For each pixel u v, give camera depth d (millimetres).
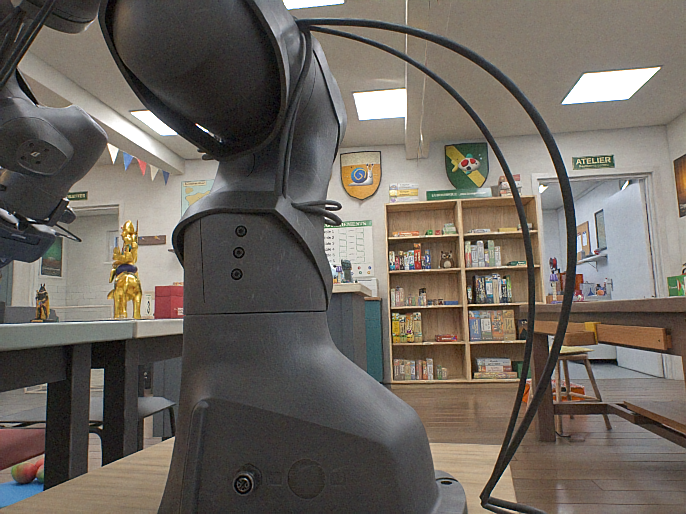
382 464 303
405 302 4937
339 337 2711
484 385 4745
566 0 3019
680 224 4975
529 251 280
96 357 823
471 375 5078
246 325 335
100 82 3875
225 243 343
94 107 4097
